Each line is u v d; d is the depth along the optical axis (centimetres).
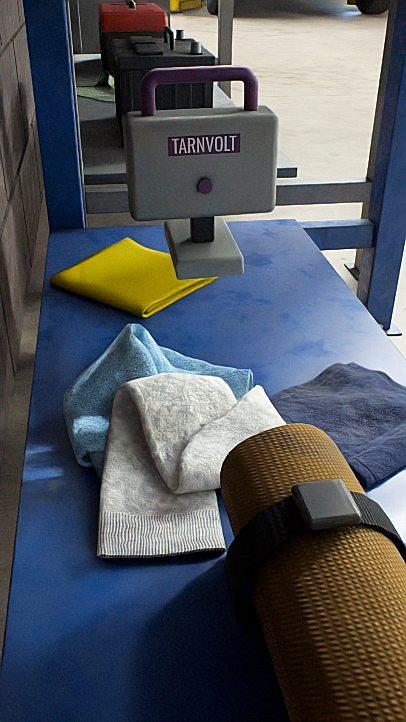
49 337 69.8
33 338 112.0
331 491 35.3
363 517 34.9
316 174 195.2
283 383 62.8
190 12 686.7
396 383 62.1
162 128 63.1
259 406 54.6
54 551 45.1
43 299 77.3
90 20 274.0
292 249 90.9
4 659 38.2
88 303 76.6
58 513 48.1
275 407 58.5
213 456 49.4
